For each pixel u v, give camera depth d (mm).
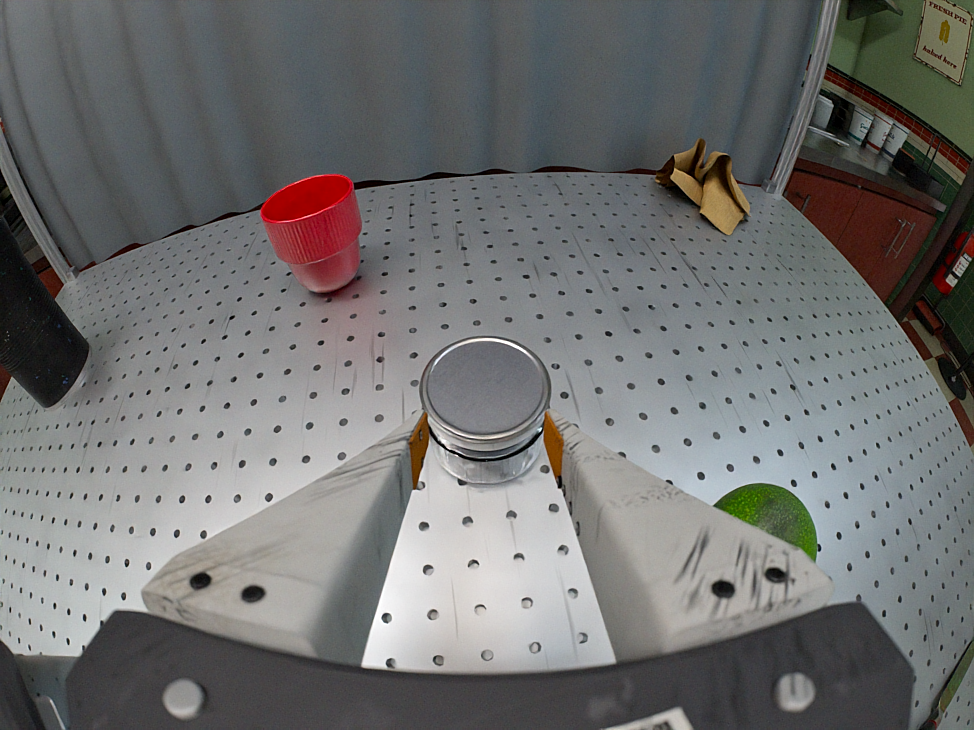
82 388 271
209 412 259
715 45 345
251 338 305
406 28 316
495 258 362
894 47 623
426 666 168
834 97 947
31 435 231
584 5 316
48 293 230
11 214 664
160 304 341
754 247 396
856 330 318
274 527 73
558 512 221
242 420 256
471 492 229
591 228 398
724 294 339
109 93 245
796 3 258
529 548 209
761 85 387
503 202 429
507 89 395
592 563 91
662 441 248
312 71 338
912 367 287
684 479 231
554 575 199
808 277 368
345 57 338
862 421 250
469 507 223
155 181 373
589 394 271
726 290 343
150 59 241
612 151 466
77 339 274
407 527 215
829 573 180
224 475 229
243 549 63
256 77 317
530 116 417
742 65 359
